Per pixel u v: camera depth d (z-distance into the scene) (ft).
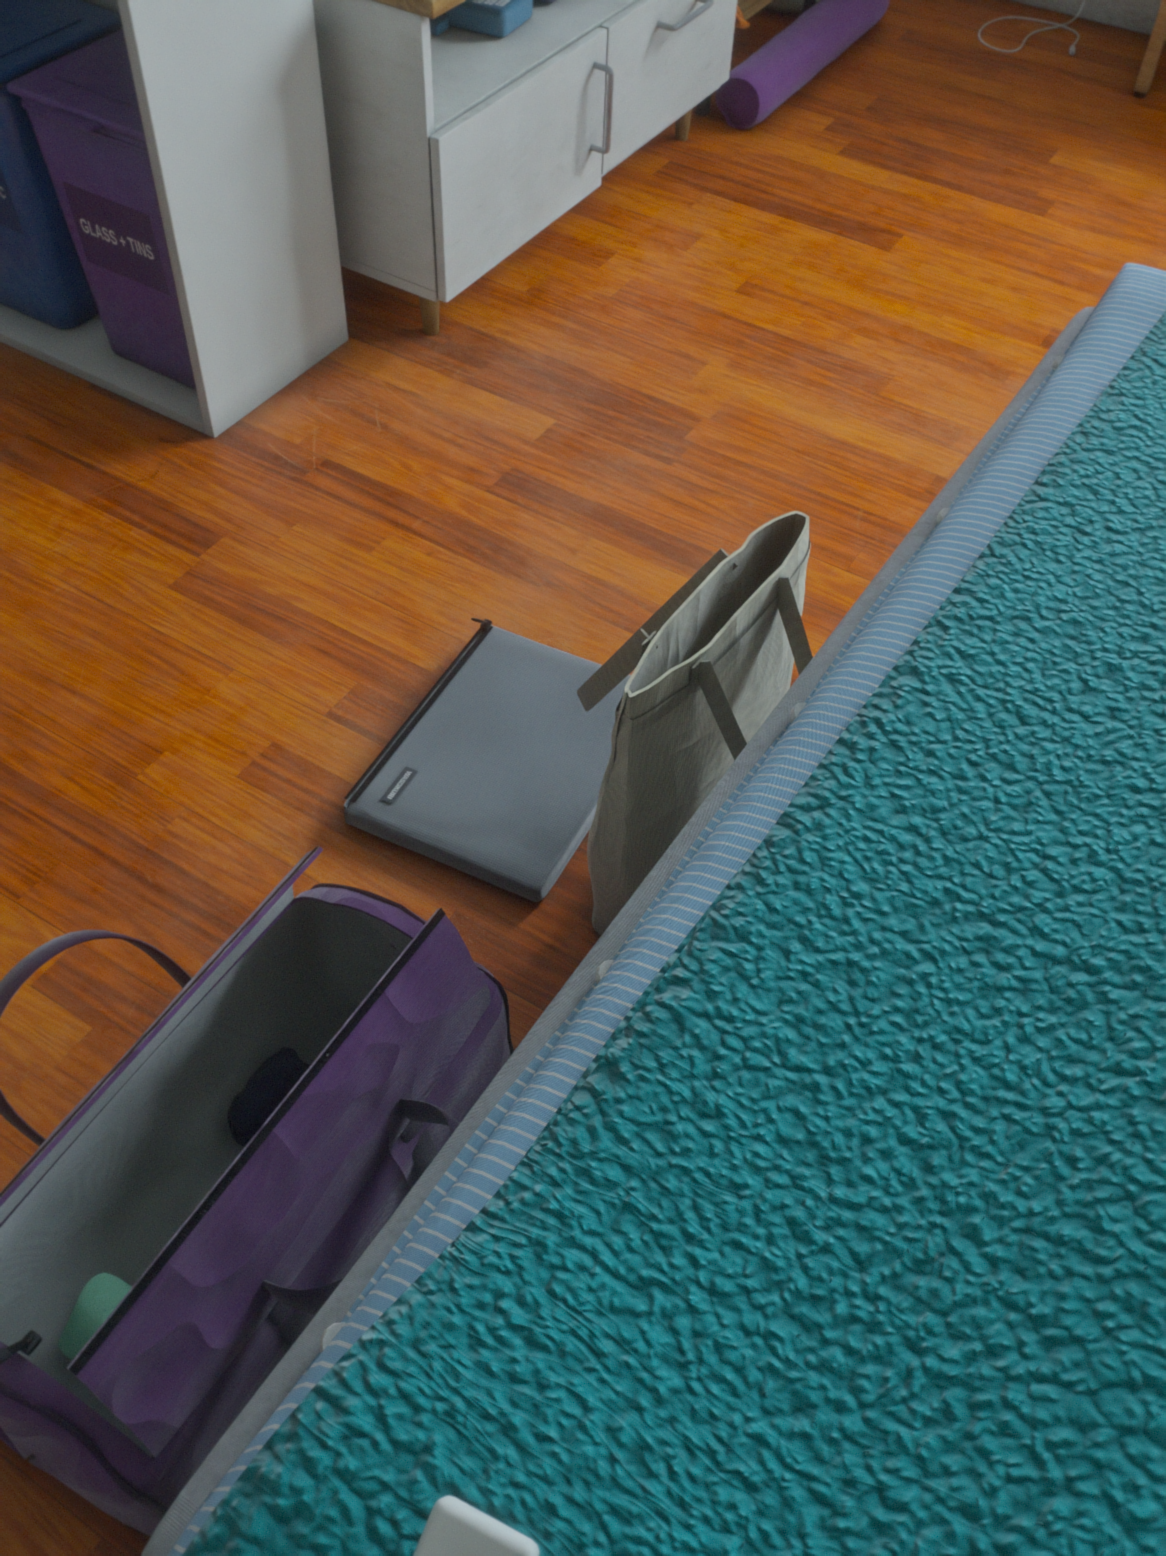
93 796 5.411
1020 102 9.407
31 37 6.487
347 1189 3.682
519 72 6.944
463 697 5.640
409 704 5.761
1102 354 3.823
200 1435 3.412
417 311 7.633
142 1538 3.780
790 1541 1.904
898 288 7.894
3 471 6.666
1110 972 2.485
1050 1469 1.896
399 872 5.212
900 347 7.517
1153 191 8.665
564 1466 1.955
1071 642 3.078
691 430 7.004
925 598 3.189
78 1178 4.025
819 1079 2.381
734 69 8.952
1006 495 3.426
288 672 5.862
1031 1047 2.407
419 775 5.366
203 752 5.568
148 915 5.064
